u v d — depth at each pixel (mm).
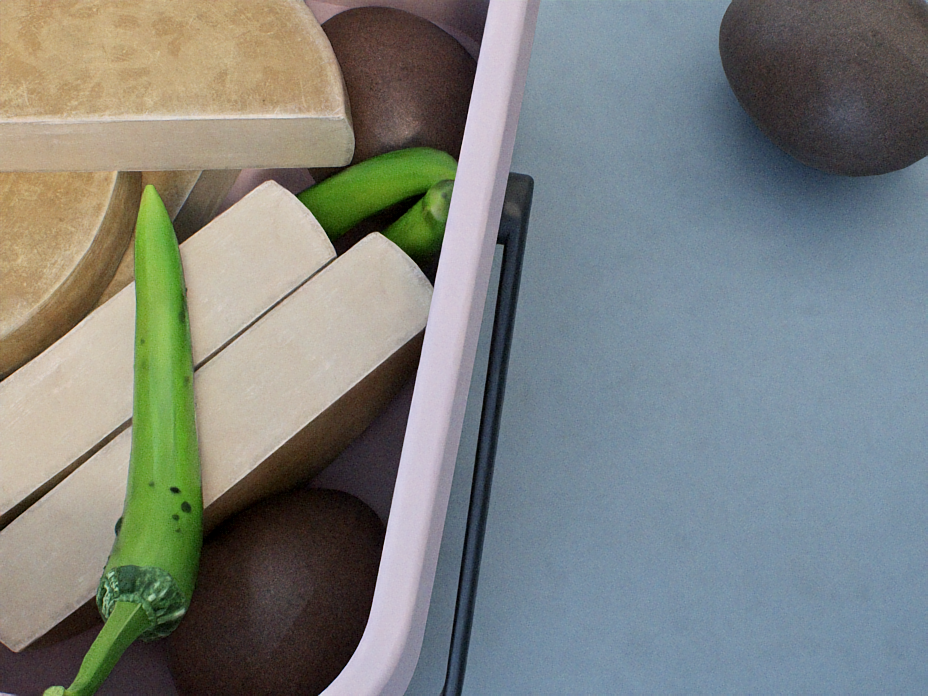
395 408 468
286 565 392
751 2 469
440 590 454
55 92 408
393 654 259
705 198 492
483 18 482
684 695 445
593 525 460
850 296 482
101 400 395
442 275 280
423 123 433
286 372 394
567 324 479
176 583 346
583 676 446
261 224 406
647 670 447
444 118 435
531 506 461
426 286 397
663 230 489
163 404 378
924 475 465
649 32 510
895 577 455
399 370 416
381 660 258
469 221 282
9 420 395
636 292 482
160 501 362
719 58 508
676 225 489
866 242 488
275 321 397
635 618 451
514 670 447
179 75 410
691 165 496
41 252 423
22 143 414
